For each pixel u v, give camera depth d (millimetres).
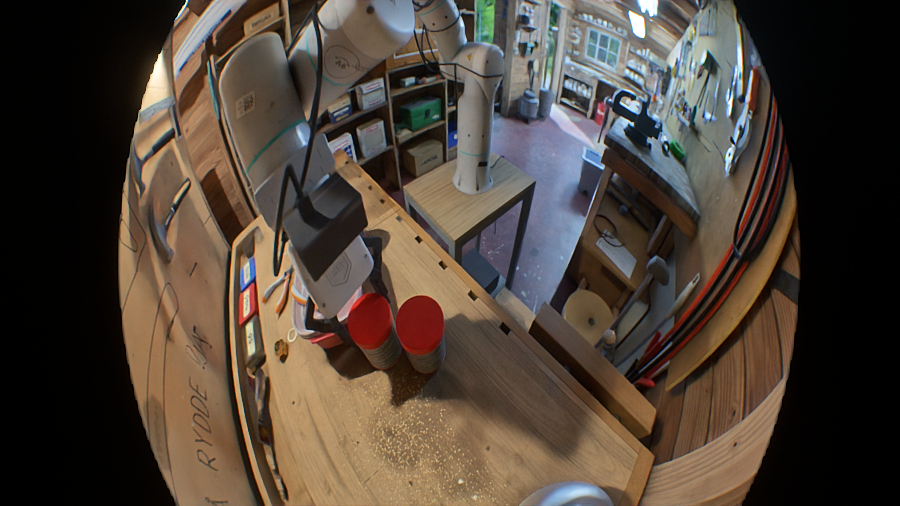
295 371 341
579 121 3724
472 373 369
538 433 305
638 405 300
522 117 3416
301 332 303
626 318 1116
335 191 161
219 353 287
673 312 445
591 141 3135
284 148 164
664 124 1436
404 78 1646
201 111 510
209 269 348
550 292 1445
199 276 280
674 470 162
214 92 466
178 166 182
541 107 3524
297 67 160
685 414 274
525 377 362
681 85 908
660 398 442
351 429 299
